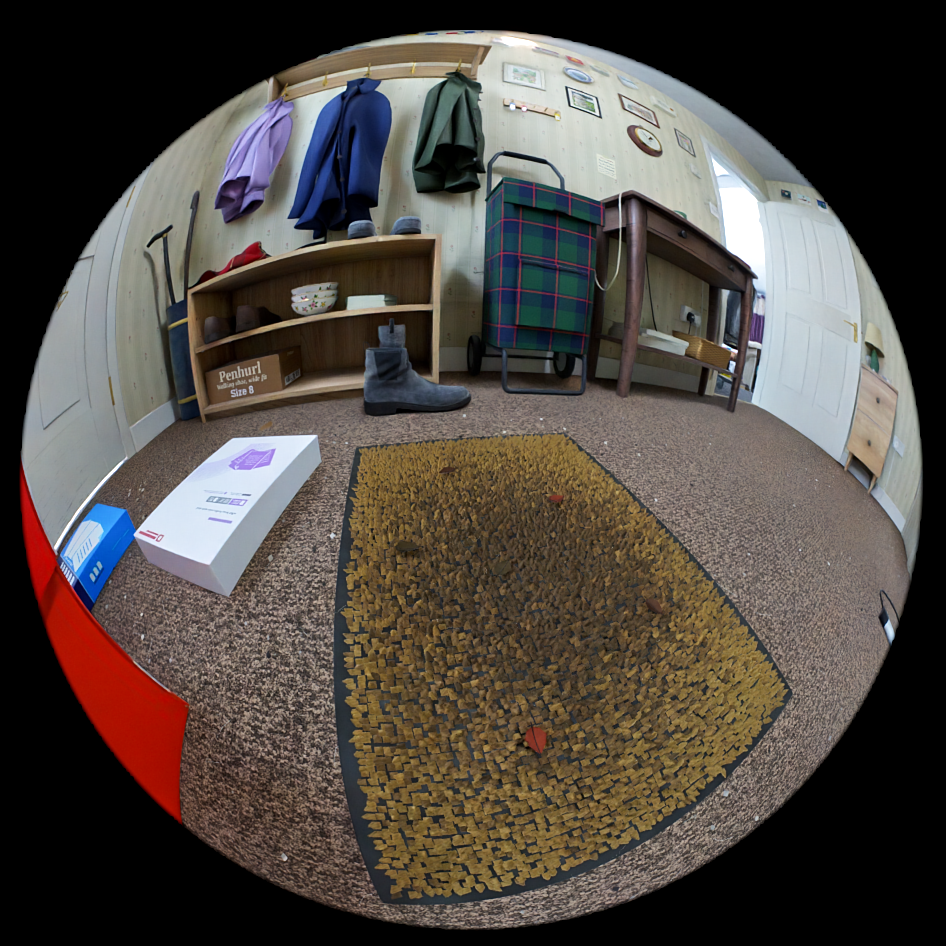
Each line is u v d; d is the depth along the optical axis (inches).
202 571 8.34
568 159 25.23
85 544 5.39
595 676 7.58
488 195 25.06
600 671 7.72
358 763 4.91
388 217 29.11
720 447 25.29
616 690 6.98
